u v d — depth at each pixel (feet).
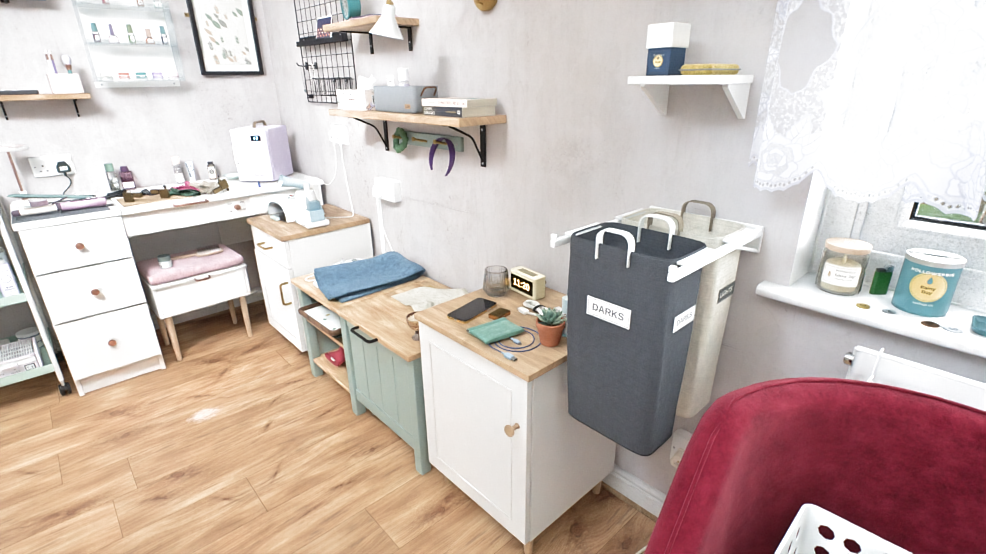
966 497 2.244
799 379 2.476
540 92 4.625
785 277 3.468
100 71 7.334
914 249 3.108
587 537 4.706
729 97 3.200
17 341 6.991
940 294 2.943
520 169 5.069
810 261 3.703
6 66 6.678
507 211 5.373
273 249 7.188
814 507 2.448
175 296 7.429
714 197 3.688
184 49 7.967
